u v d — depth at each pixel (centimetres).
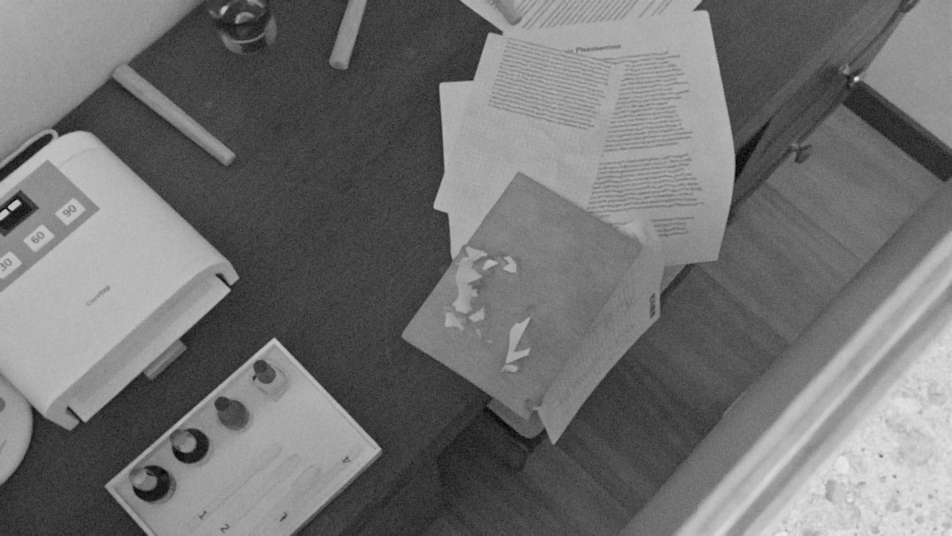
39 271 109.6
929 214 83.0
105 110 124.4
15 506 112.7
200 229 120.7
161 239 110.8
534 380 116.3
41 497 112.9
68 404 114.7
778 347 195.7
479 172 122.5
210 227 120.7
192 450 109.4
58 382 106.7
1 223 110.7
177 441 106.4
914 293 51.1
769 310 197.5
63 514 112.5
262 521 111.7
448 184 121.8
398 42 126.9
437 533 186.7
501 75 125.7
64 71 120.1
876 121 204.7
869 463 111.2
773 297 198.1
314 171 122.6
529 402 115.7
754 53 126.7
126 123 124.0
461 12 128.0
